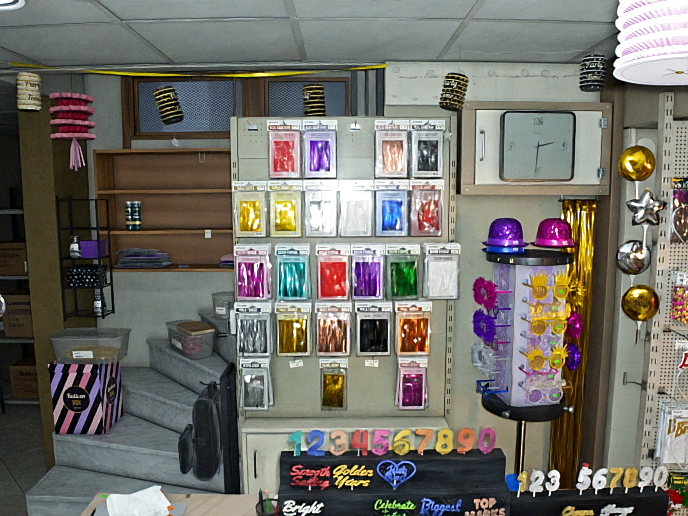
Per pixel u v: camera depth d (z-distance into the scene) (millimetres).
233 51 2193
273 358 2444
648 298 1938
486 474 1327
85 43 2017
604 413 2418
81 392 2964
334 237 2379
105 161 3321
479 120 2260
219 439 2401
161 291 3555
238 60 2342
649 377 2017
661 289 1973
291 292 2282
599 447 2438
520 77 2365
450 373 2455
